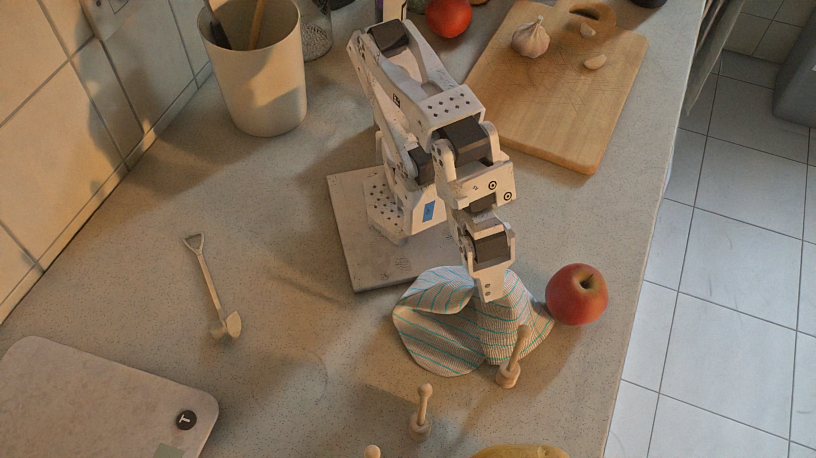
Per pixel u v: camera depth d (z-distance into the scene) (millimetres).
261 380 627
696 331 1662
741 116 2097
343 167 779
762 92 2162
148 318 662
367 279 683
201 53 834
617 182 775
